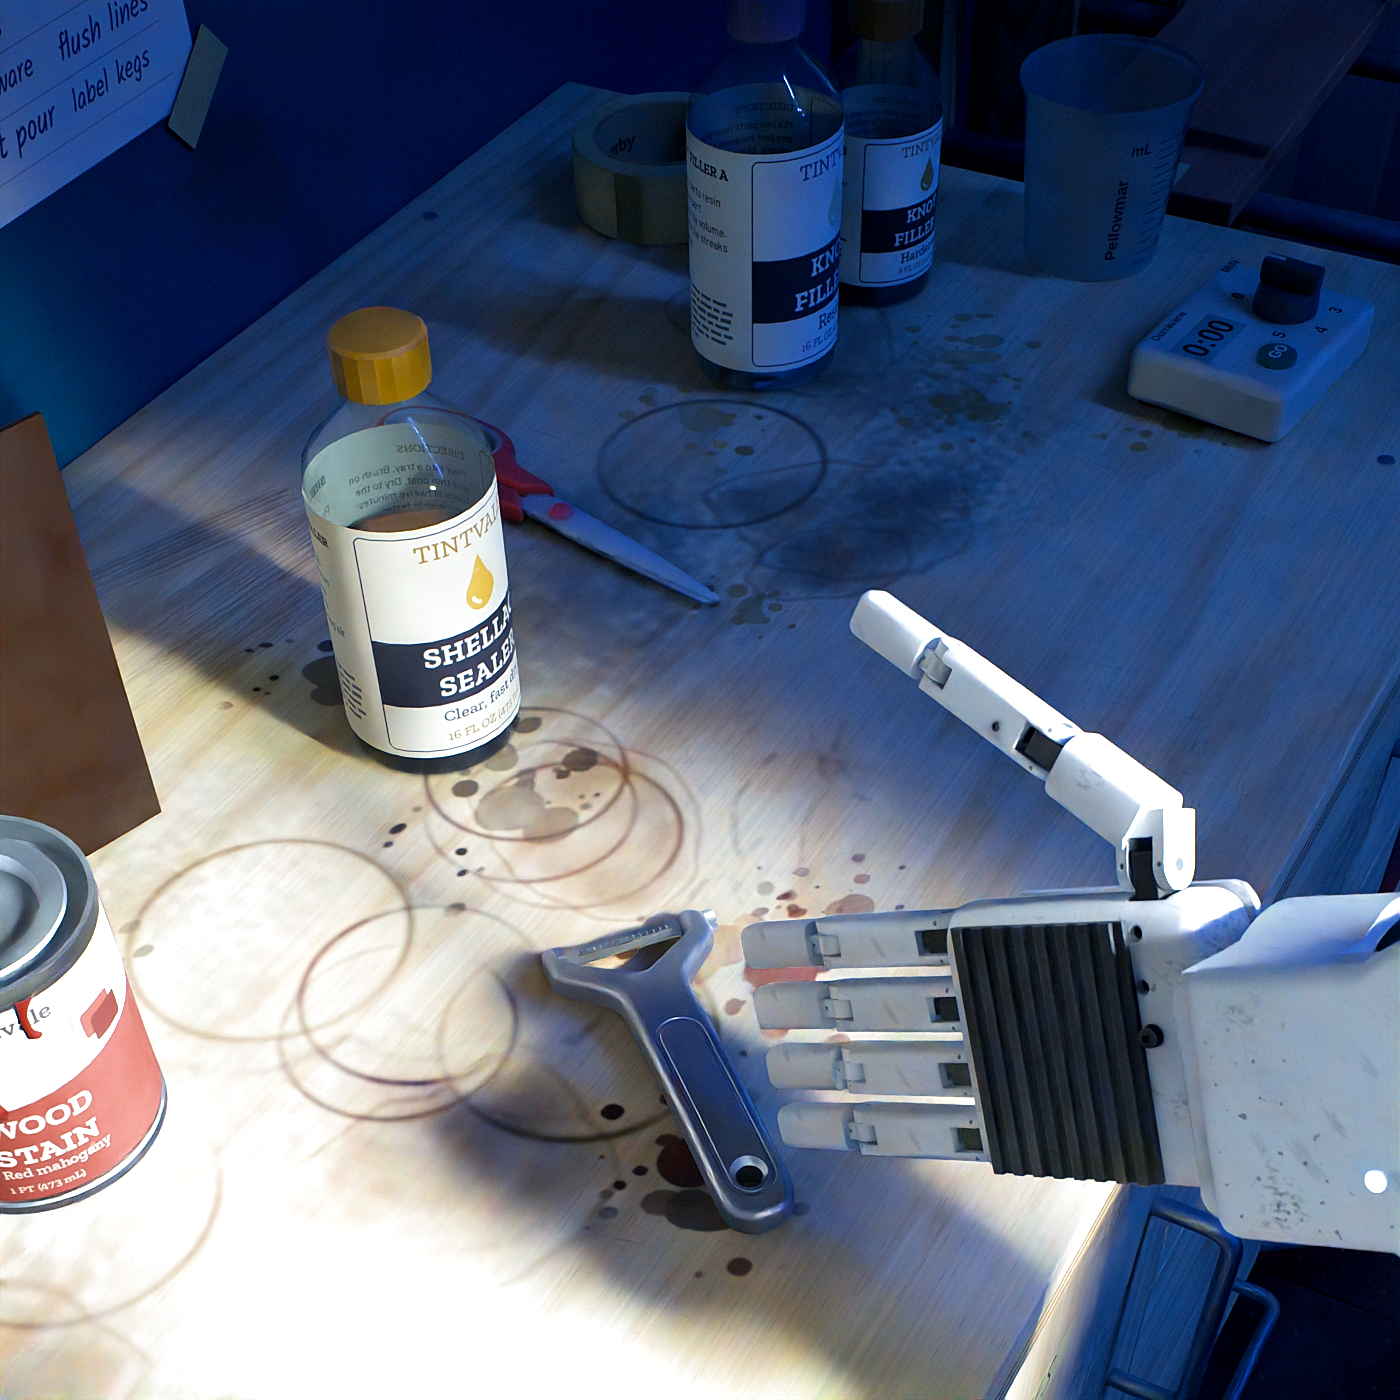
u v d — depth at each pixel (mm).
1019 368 981
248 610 883
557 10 1165
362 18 1024
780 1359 630
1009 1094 562
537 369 997
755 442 950
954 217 1076
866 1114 621
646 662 850
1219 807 780
